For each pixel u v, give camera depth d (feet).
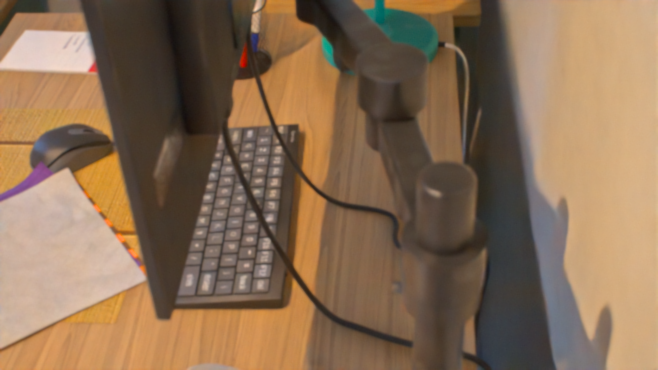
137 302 3.016
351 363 2.784
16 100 3.979
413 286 1.871
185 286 3.002
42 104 3.947
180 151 2.209
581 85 2.532
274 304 2.948
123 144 1.804
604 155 2.233
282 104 3.875
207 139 2.514
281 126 3.648
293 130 3.635
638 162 1.911
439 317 1.894
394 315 2.928
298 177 3.490
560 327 2.811
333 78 4.015
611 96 2.166
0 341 2.894
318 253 3.163
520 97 3.837
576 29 2.616
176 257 2.183
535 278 3.344
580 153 2.533
